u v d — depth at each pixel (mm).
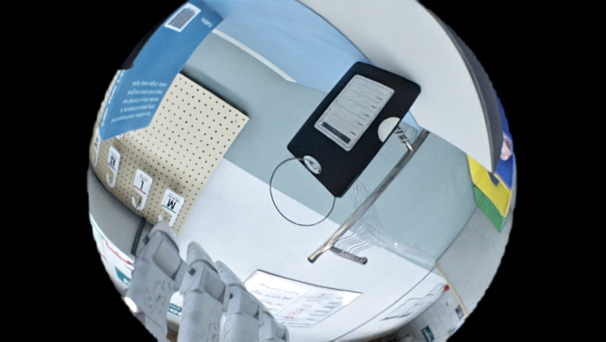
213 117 577
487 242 1196
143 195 571
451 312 2858
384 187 534
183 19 132
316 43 147
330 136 123
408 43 65
